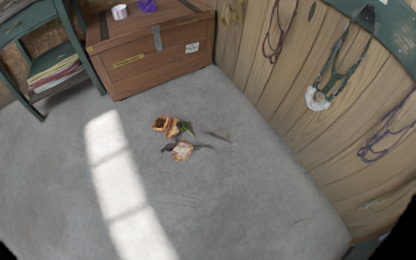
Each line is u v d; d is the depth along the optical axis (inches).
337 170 21.39
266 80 34.94
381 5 8.81
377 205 10.49
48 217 20.48
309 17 20.18
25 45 36.42
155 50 39.13
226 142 36.53
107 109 42.76
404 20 6.24
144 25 34.02
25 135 34.40
